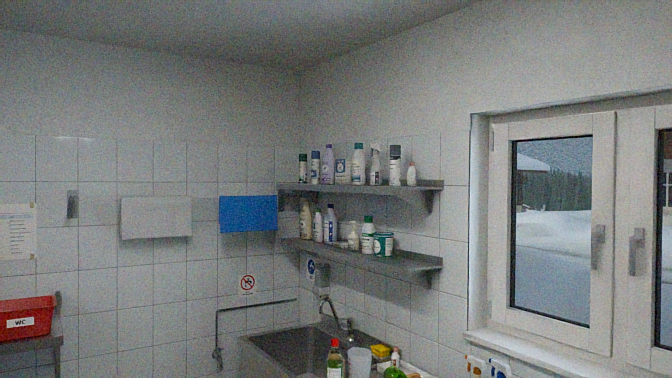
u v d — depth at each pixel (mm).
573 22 1734
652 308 1626
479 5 2095
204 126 3119
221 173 3185
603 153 1753
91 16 2330
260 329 3357
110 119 2822
